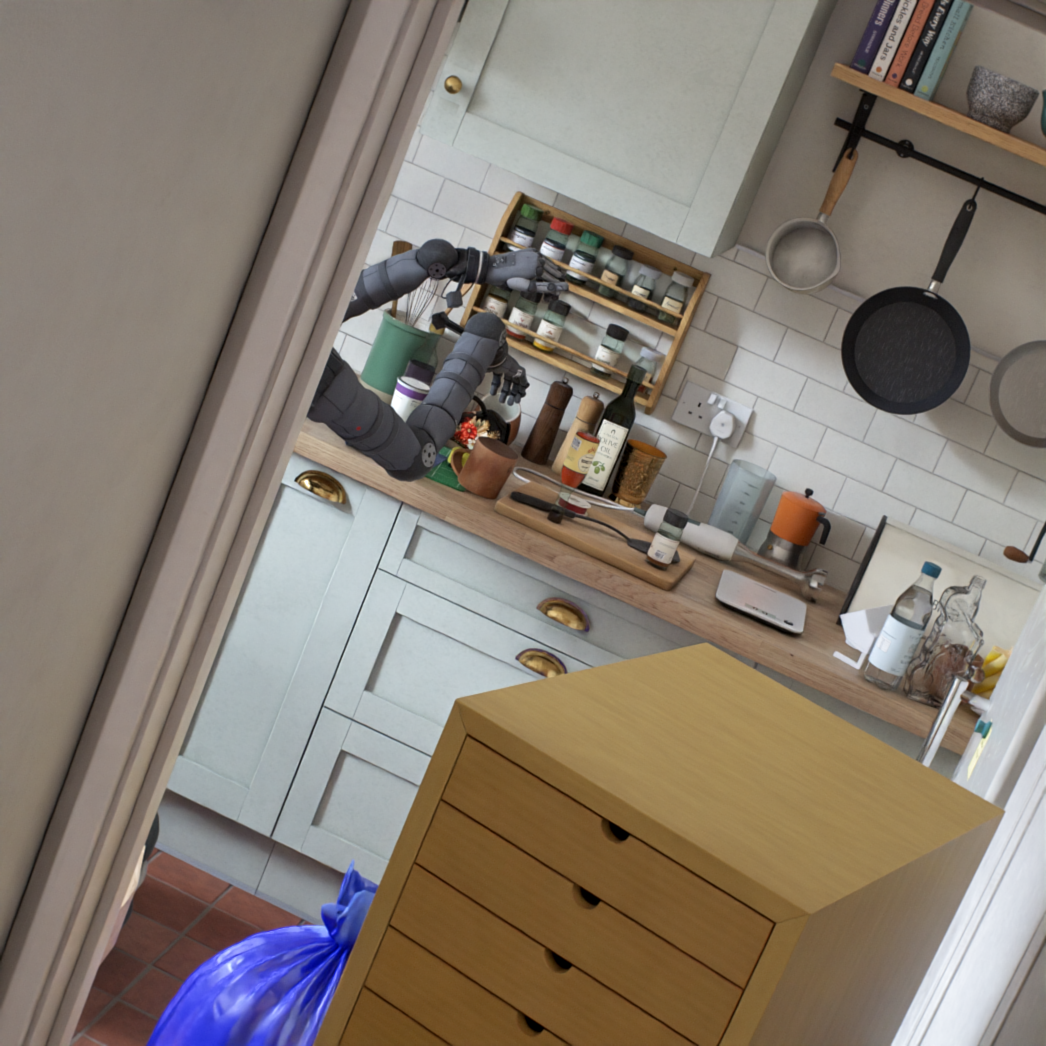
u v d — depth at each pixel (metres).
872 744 2.203
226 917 4.367
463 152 4.650
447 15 1.754
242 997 3.022
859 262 4.533
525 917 1.857
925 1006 2.642
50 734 1.790
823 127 4.498
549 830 1.843
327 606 4.282
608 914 1.821
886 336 4.464
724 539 4.464
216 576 1.868
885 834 1.975
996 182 4.449
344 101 1.713
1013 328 4.494
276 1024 2.996
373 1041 1.934
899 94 4.237
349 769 4.343
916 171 4.477
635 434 4.685
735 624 4.111
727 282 4.587
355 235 1.802
